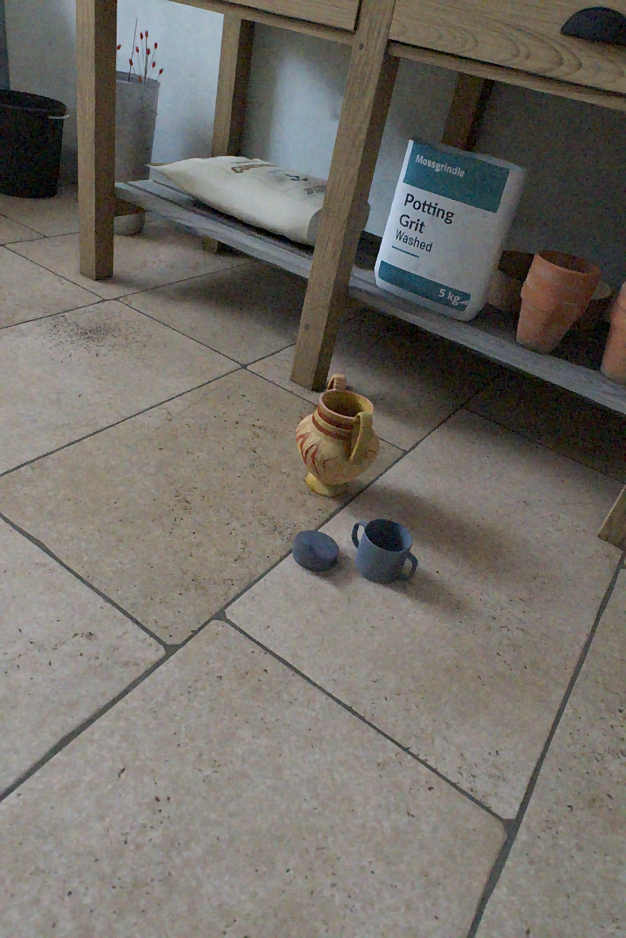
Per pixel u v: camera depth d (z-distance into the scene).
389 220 1.376
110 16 1.472
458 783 0.775
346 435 1.097
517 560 1.138
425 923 0.646
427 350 1.822
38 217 2.128
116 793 0.693
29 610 0.864
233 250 2.219
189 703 0.795
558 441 1.525
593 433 1.591
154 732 0.757
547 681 0.928
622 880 0.717
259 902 0.634
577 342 1.394
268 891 0.643
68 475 1.102
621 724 0.890
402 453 1.357
